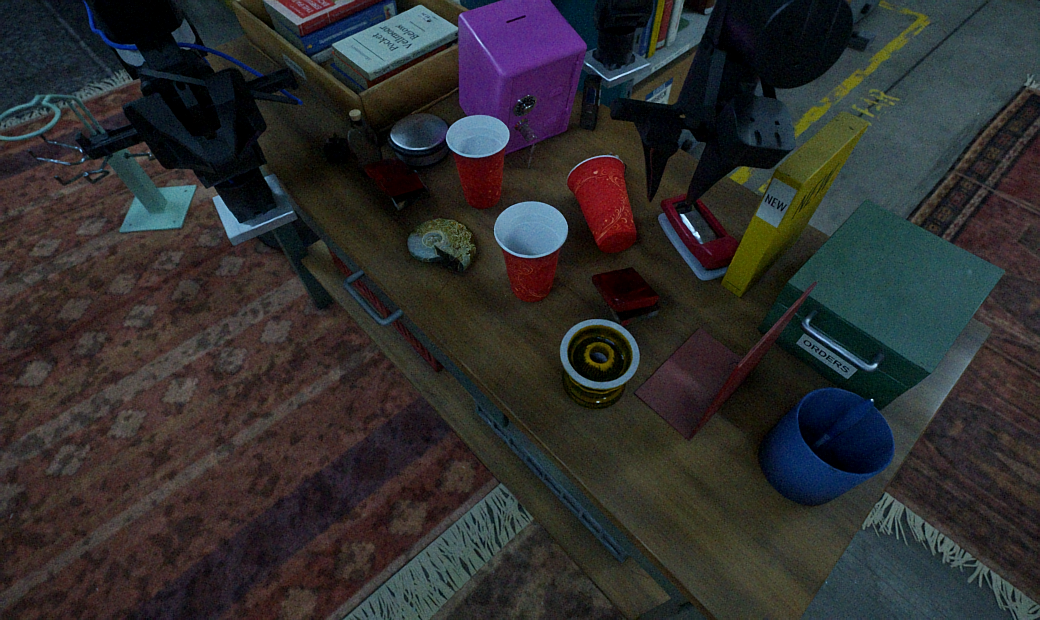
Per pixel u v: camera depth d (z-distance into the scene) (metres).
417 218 0.753
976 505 1.228
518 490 1.062
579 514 0.993
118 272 1.684
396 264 0.707
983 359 1.436
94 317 1.588
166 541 1.227
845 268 0.566
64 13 2.614
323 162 0.826
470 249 0.691
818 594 1.136
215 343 1.526
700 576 0.489
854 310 0.536
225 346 1.519
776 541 0.504
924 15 2.417
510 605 1.136
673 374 0.604
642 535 0.510
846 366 0.563
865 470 0.486
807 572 0.489
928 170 1.856
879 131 1.980
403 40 0.871
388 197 0.779
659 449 0.558
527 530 1.220
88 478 1.315
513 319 0.654
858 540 1.194
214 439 1.363
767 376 0.601
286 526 1.238
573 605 1.133
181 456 1.339
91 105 2.183
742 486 0.534
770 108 0.403
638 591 0.955
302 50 0.944
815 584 0.483
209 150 0.628
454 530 1.224
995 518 1.212
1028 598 1.126
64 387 1.458
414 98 0.861
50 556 1.218
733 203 0.755
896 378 0.526
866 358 0.539
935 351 0.507
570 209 0.756
